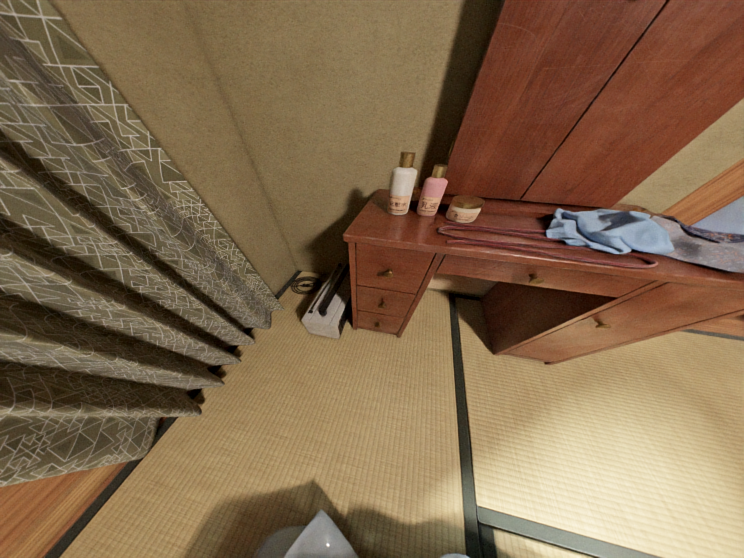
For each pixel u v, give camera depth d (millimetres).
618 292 397
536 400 671
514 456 559
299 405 642
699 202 523
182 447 556
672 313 415
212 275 492
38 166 282
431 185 428
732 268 327
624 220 412
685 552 442
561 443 584
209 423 599
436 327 888
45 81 239
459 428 605
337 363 751
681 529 467
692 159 459
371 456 551
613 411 652
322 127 554
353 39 413
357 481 514
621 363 780
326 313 745
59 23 235
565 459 557
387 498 492
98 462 408
